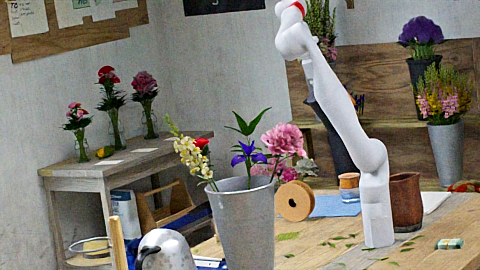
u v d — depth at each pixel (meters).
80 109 5.938
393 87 6.067
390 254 3.235
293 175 5.559
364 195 3.313
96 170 5.676
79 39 6.295
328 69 3.291
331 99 3.273
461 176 5.383
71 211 6.242
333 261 3.248
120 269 2.575
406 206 3.414
